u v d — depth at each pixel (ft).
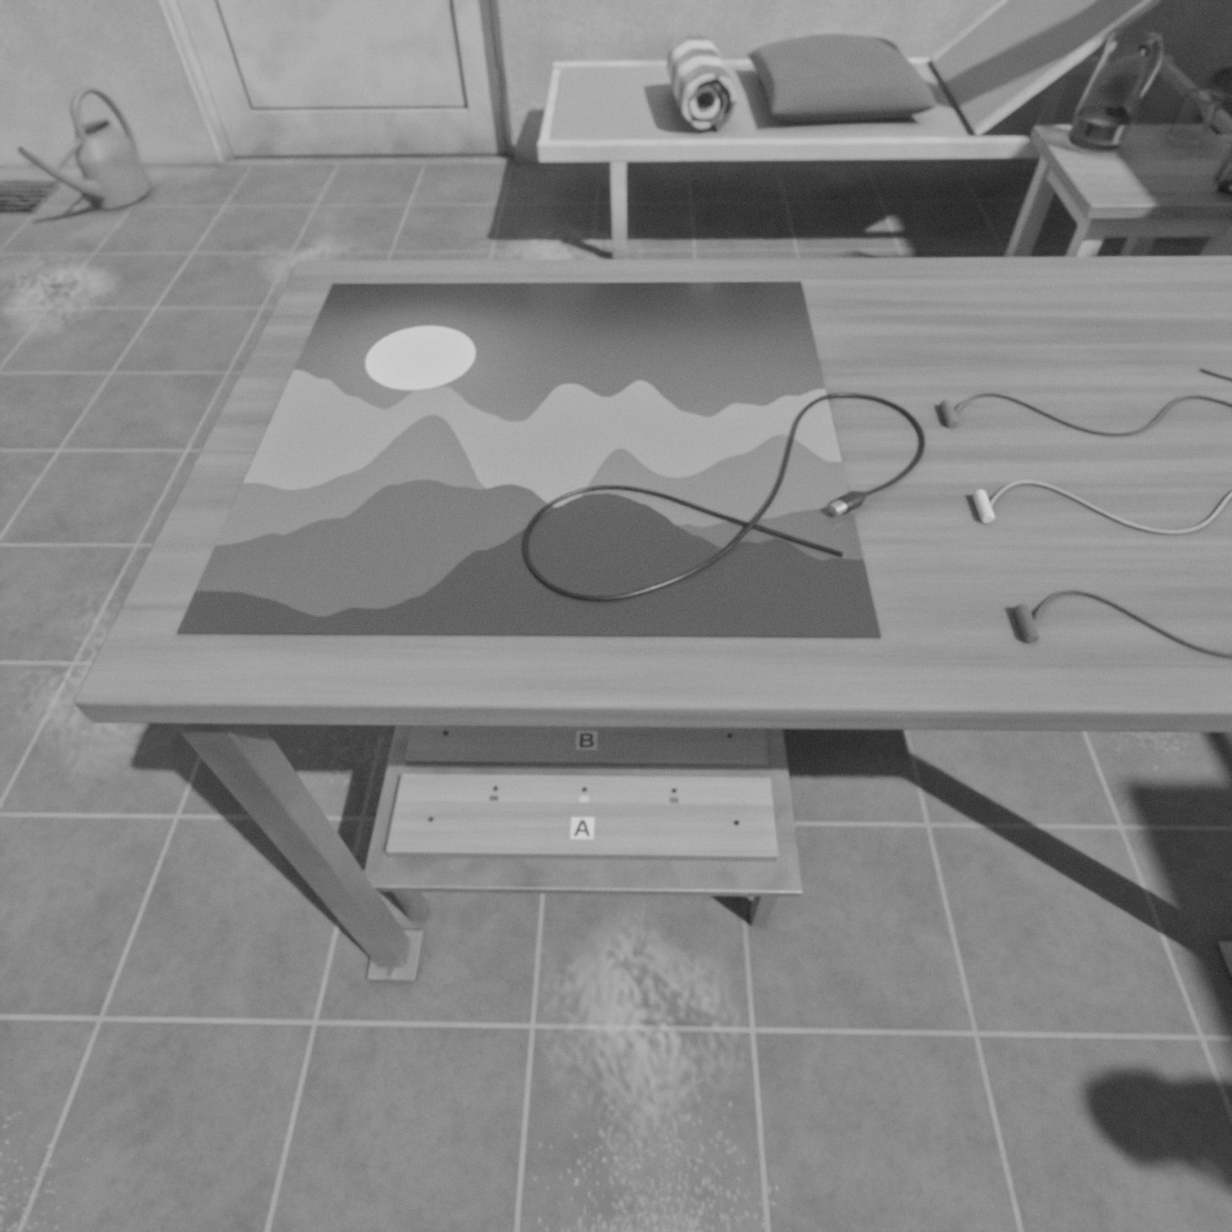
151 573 2.096
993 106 6.985
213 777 4.484
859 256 7.831
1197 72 8.412
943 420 2.428
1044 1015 3.679
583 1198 3.287
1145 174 5.773
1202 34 8.156
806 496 2.225
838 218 8.304
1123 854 4.136
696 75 6.796
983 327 2.725
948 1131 3.410
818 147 6.988
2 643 5.082
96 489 5.948
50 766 4.541
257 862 4.179
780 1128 3.426
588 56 8.404
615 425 2.425
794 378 2.555
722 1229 3.219
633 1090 3.520
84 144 8.239
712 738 3.764
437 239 8.161
